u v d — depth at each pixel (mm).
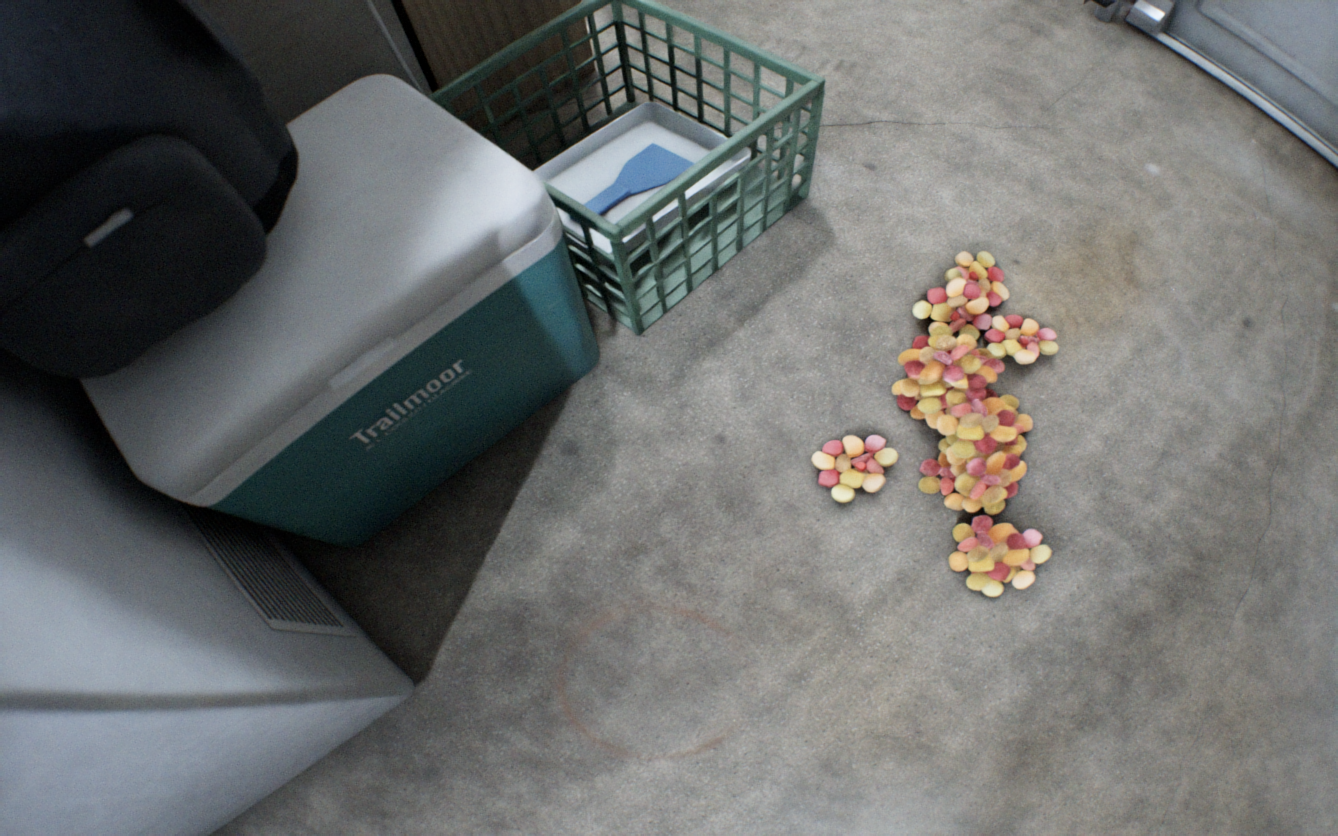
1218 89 1256
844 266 1112
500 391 916
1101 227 1129
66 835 439
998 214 1141
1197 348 1045
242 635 610
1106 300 1080
